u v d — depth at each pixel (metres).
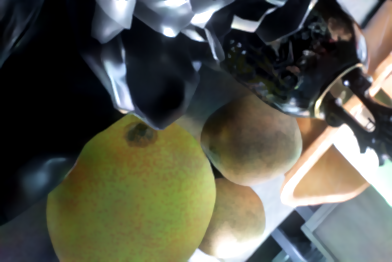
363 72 0.379
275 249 3.181
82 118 0.250
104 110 0.251
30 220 0.431
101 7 0.199
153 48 0.248
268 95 0.388
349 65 0.378
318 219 2.731
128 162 0.360
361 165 0.519
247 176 0.440
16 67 0.263
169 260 0.379
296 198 0.520
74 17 0.218
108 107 0.252
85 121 0.248
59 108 0.254
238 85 0.462
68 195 0.369
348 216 2.699
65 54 0.272
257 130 0.439
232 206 0.495
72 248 0.375
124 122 0.373
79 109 0.253
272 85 0.382
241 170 0.438
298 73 0.373
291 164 0.451
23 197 0.257
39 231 0.444
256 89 0.395
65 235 0.375
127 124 0.372
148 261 0.372
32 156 0.255
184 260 0.387
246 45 0.385
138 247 0.365
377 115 0.374
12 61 0.264
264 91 0.389
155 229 0.363
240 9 0.234
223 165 0.443
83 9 0.218
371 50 0.481
